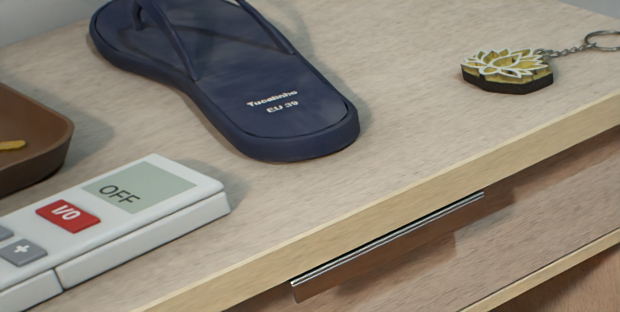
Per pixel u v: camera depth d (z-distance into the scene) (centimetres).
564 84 65.7
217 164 62.0
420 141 62.1
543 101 64.4
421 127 63.2
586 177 71.0
